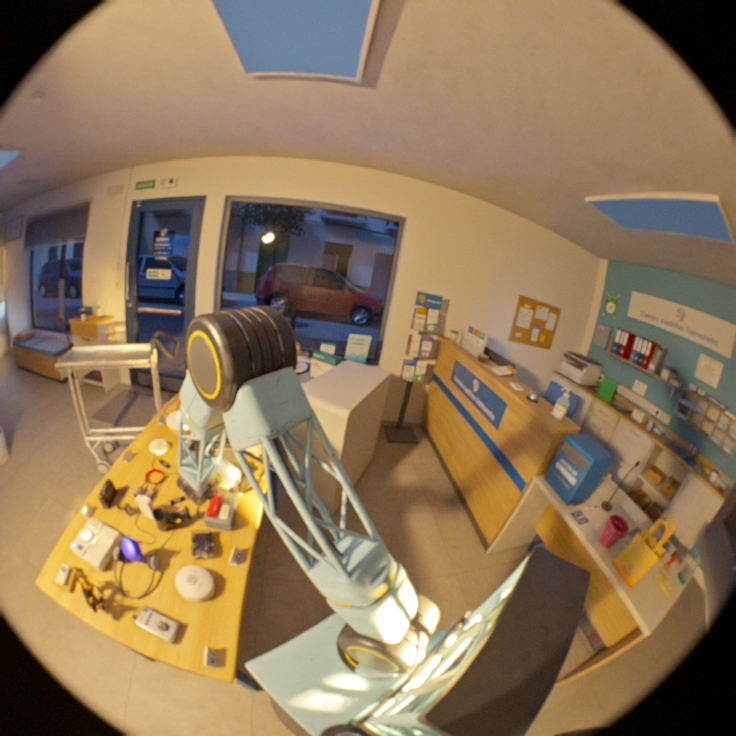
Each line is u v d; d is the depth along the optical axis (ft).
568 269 9.437
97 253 7.219
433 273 9.075
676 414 4.917
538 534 5.315
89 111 2.132
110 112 2.592
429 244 8.736
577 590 0.685
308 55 2.338
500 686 0.373
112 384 8.407
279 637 2.980
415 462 8.487
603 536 2.641
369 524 1.091
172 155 6.216
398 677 0.951
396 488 7.244
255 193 7.607
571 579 0.752
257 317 1.040
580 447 3.648
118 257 7.480
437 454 8.936
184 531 2.157
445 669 1.338
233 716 1.292
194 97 3.212
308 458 1.020
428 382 10.391
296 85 3.304
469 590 4.255
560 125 2.699
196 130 4.774
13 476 2.760
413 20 1.520
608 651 1.430
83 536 1.359
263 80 3.055
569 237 8.624
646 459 5.390
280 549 4.812
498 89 2.504
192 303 8.522
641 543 1.883
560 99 2.076
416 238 8.635
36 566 1.577
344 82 3.192
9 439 3.515
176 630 1.139
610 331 8.806
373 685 0.891
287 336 1.102
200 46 1.748
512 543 5.219
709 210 1.561
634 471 5.733
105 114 2.568
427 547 5.393
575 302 9.965
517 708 0.264
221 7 1.018
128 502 2.165
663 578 1.464
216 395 0.950
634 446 5.990
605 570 2.187
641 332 7.235
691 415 4.485
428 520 6.212
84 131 2.774
